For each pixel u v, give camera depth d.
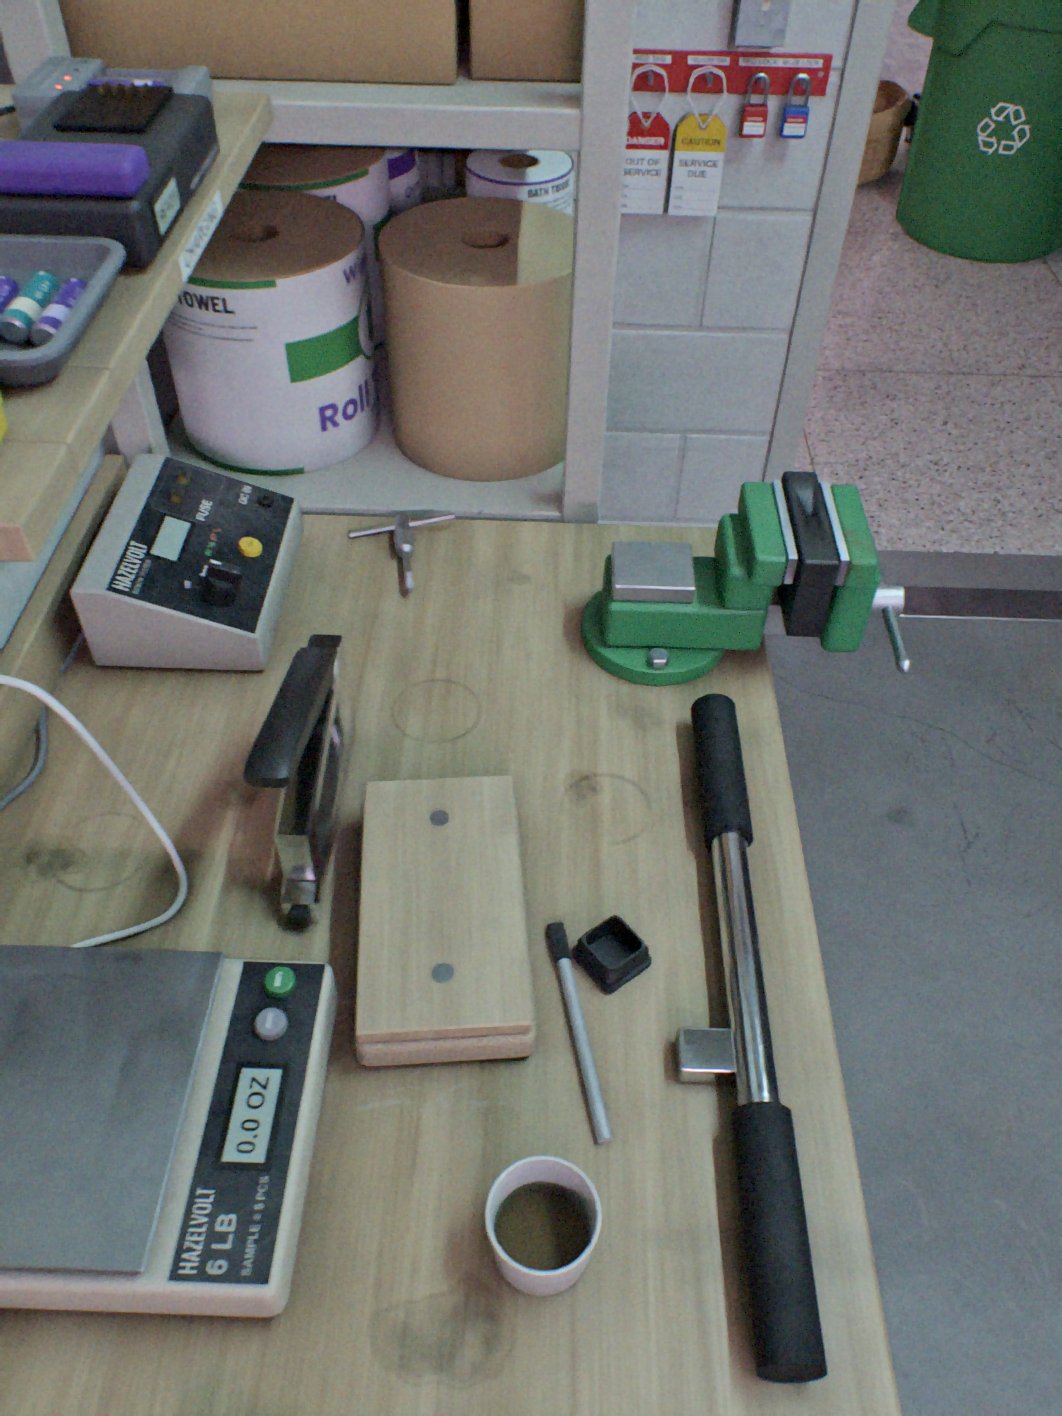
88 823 0.811
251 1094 0.619
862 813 1.989
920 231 3.628
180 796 0.830
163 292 0.605
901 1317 1.418
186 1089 0.610
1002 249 3.527
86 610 0.874
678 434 2.104
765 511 0.878
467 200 1.106
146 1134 0.592
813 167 1.754
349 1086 0.675
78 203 0.578
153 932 0.748
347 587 1.001
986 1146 1.573
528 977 0.682
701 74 1.655
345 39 0.836
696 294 1.908
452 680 0.920
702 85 1.665
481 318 0.994
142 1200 0.569
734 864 0.758
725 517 0.909
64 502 0.489
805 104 1.656
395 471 1.129
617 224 0.883
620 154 0.846
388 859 0.741
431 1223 0.620
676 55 1.638
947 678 2.234
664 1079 0.681
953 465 2.764
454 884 0.728
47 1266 0.547
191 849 0.796
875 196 3.932
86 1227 0.559
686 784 0.846
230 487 0.996
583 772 0.853
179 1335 0.580
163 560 0.906
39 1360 0.571
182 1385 0.564
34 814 0.816
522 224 1.069
